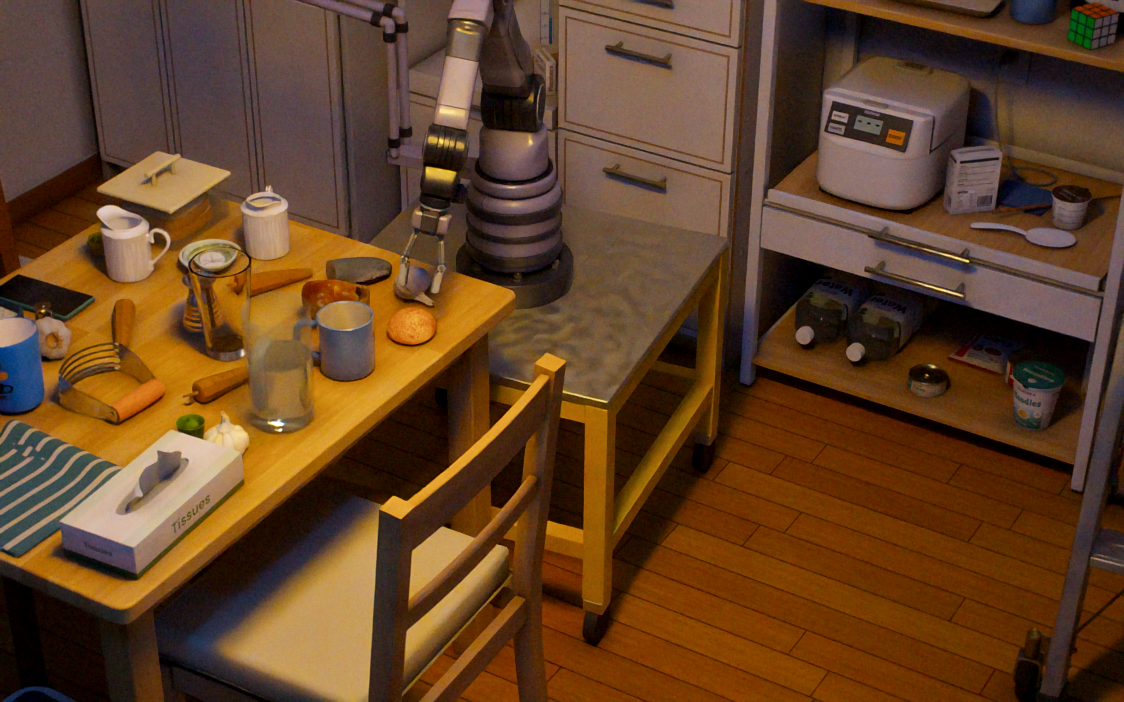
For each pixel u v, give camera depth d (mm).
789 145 4166
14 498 2632
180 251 3196
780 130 4100
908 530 3758
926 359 4121
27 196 4714
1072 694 3382
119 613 2458
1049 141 4027
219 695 2811
